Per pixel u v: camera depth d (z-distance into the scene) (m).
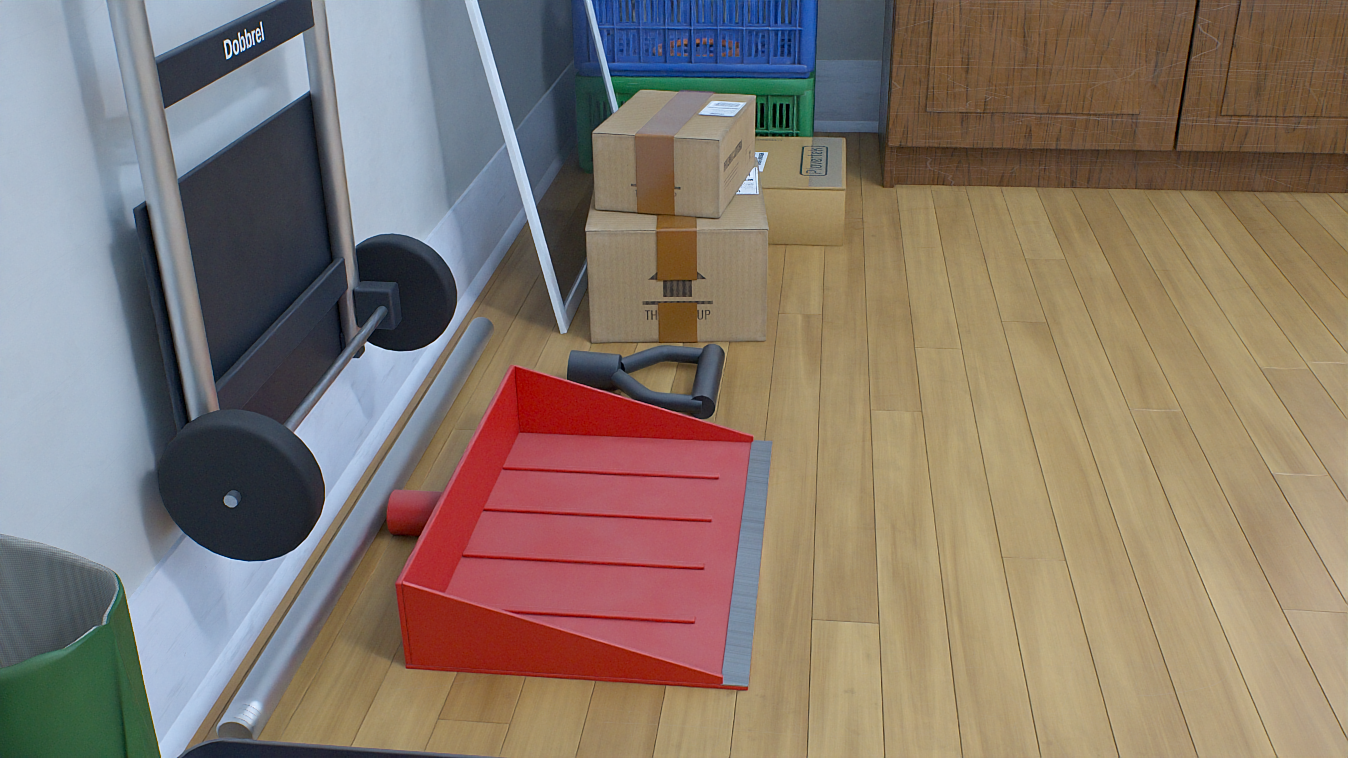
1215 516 1.253
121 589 0.552
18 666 0.506
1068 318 1.678
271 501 0.918
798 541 1.225
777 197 1.905
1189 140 2.057
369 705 1.027
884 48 2.312
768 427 1.427
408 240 1.225
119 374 0.915
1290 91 2.004
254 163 1.037
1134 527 1.238
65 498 0.856
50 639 0.597
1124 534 1.228
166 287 0.891
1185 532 1.229
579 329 1.671
